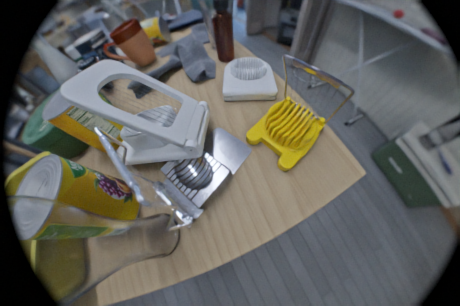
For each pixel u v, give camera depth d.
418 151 0.636
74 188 0.081
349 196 0.884
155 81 0.151
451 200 0.492
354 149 1.056
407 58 0.690
